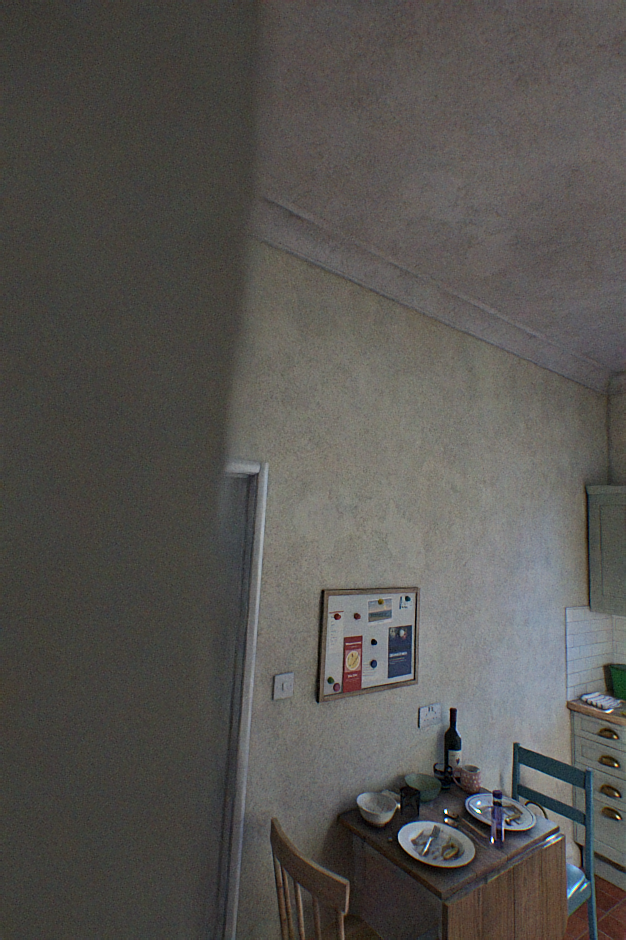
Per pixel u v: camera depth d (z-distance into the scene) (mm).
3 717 76
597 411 3624
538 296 2536
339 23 1252
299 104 1486
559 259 2205
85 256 88
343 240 2117
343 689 2049
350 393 2210
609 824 2885
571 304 2604
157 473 92
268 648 1874
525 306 2648
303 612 1979
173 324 96
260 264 1974
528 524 2986
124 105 94
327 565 2067
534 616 2953
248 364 1908
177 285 97
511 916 1758
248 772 1791
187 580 94
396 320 2422
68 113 88
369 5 1208
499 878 1735
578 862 3029
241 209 107
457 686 2499
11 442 79
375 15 1229
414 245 2152
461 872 1698
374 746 2149
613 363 3392
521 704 2810
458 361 2692
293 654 1938
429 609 2418
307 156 1683
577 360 3323
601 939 2494
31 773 78
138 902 86
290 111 1512
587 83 1380
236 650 1838
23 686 78
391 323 2400
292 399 2020
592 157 1632
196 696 94
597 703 3009
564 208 1877
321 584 2042
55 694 80
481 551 2695
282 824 1859
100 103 91
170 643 92
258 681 1840
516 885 1788
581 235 2032
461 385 2694
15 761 77
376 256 2224
